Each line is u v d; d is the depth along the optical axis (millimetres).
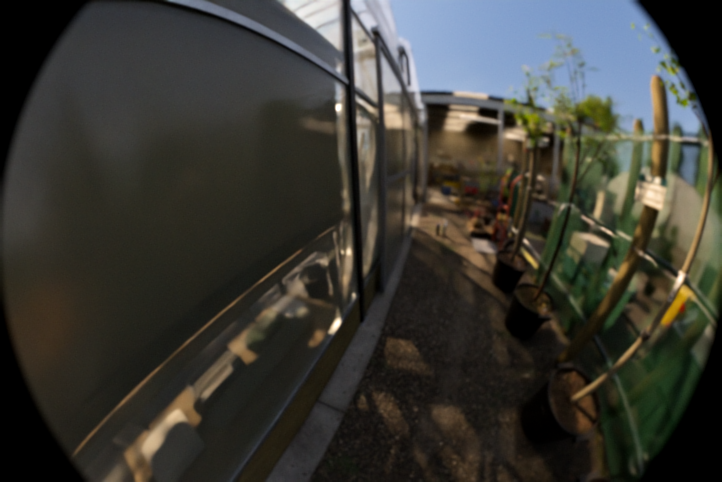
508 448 358
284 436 508
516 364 813
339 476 402
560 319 987
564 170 1005
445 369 946
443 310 1451
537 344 882
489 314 1305
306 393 702
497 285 1589
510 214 3759
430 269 2046
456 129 7120
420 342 1185
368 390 879
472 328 1214
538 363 743
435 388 836
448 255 2306
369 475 408
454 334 1199
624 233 360
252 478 263
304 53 397
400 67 1843
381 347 1181
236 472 219
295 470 405
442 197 5733
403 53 1785
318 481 367
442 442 520
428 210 4276
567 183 959
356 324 1307
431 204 4825
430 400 769
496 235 2534
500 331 1114
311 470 418
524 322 933
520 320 966
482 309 1376
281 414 506
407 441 563
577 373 377
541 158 5763
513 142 6184
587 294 655
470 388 776
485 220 2921
